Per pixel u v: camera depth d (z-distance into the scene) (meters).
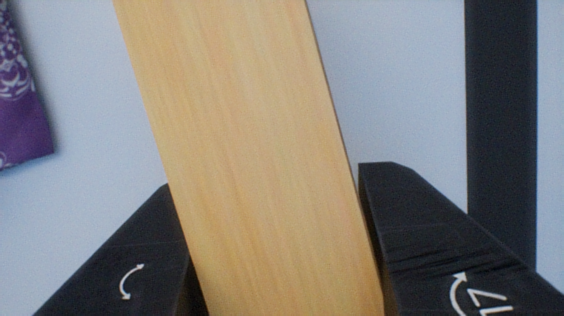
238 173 0.105
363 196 0.130
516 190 0.178
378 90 0.175
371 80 0.175
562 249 0.180
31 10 0.176
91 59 0.177
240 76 0.102
